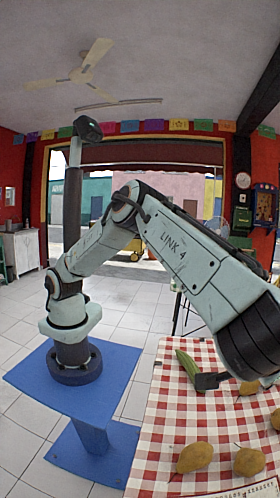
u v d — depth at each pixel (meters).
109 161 4.114
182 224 0.172
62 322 0.417
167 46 1.014
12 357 1.230
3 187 2.722
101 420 0.328
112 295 2.706
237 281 0.116
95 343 0.631
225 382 0.442
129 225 0.249
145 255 5.293
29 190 3.271
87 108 2.185
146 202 0.227
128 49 1.075
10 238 2.768
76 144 0.468
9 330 1.576
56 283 0.400
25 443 0.544
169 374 0.492
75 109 2.206
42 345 0.573
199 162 3.751
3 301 2.120
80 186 0.499
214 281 0.130
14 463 0.379
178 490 0.144
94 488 0.375
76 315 0.435
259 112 1.560
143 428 0.309
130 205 0.232
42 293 2.539
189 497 0.122
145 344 1.673
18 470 0.344
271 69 0.903
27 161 3.091
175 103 2.074
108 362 0.542
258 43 0.705
